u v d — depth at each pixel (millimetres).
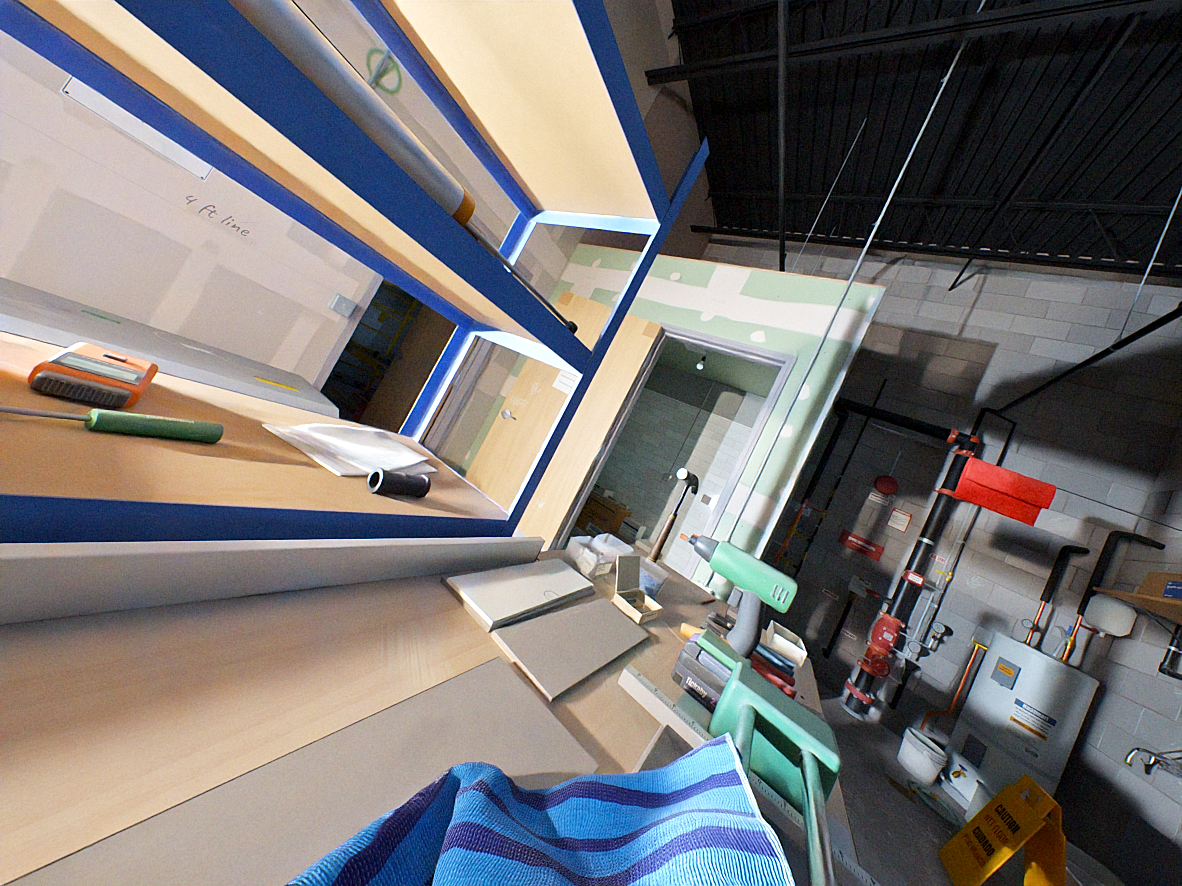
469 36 574
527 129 707
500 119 716
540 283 3145
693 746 379
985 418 3441
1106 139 2640
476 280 456
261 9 271
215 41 242
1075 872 1720
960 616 3152
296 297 1888
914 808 2144
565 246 3214
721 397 4631
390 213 357
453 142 2200
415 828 208
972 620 3107
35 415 320
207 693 244
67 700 208
